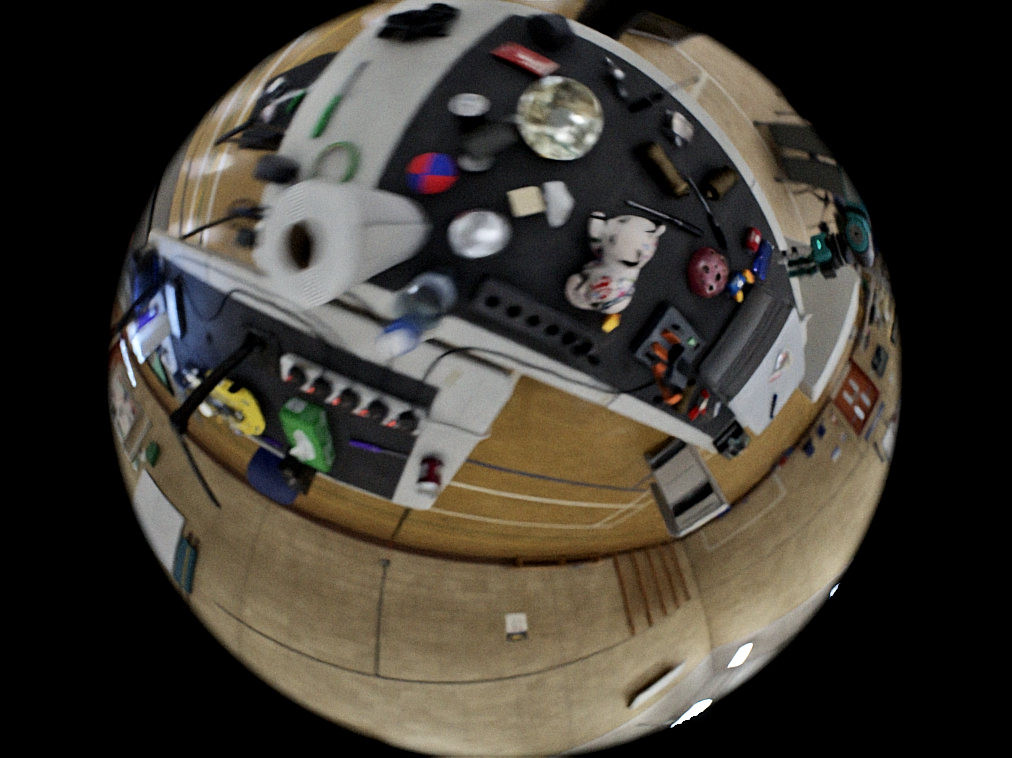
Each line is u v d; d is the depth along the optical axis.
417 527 2.794
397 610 2.313
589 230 0.337
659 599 3.893
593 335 0.401
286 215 0.112
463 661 1.855
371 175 0.261
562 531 3.126
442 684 1.293
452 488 2.113
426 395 0.507
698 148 0.216
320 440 0.510
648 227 0.229
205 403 0.361
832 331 0.378
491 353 0.459
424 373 0.481
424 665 1.561
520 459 1.878
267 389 0.473
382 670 1.167
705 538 5.487
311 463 0.551
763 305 0.339
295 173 0.218
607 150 0.254
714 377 0.452
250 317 0.354
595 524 3.111
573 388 0.526
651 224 0.228
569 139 0.236
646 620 3.132
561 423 1.663
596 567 4.531
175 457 1.180
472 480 2.035
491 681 1.566
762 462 3.414
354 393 0.444
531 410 1.570
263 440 0.604
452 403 0.530
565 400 1.540
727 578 3.608
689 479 1.508
